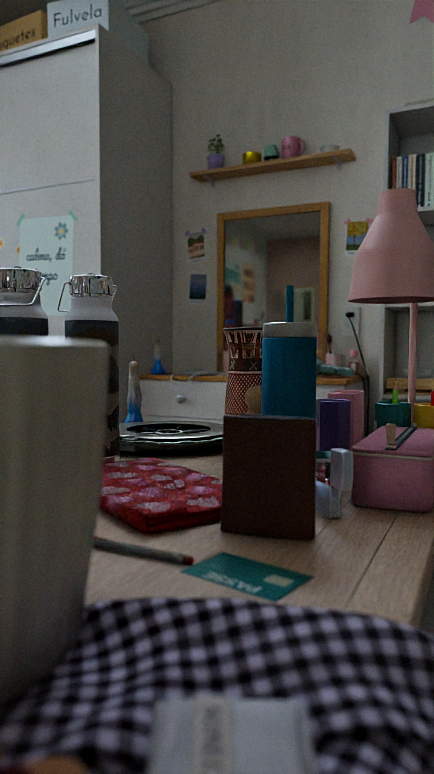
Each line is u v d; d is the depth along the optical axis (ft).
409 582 1.378
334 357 7.736
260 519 1.709
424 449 2.011
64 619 0.951
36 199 8.064
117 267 7.845
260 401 2.723
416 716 0.885
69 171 7.789
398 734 0.824
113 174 7.696
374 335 7.904
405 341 7.669
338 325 8.110
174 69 8.988
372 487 2.014
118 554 1.560
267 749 0.711
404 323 7.661
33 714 0.815
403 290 2.214
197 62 8.812
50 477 0.850
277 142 8.339
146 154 8.408
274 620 1.031
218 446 3.136
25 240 8.188
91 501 0.985
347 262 8.005
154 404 7.793
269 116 8.368
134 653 0.997
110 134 7.608
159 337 8.904
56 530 0.887
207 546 1.626
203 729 0.739
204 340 9.036
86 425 0.932
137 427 3.538
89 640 1.057
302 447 1.663
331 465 1.876
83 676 0.948
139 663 0.970
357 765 0.757
